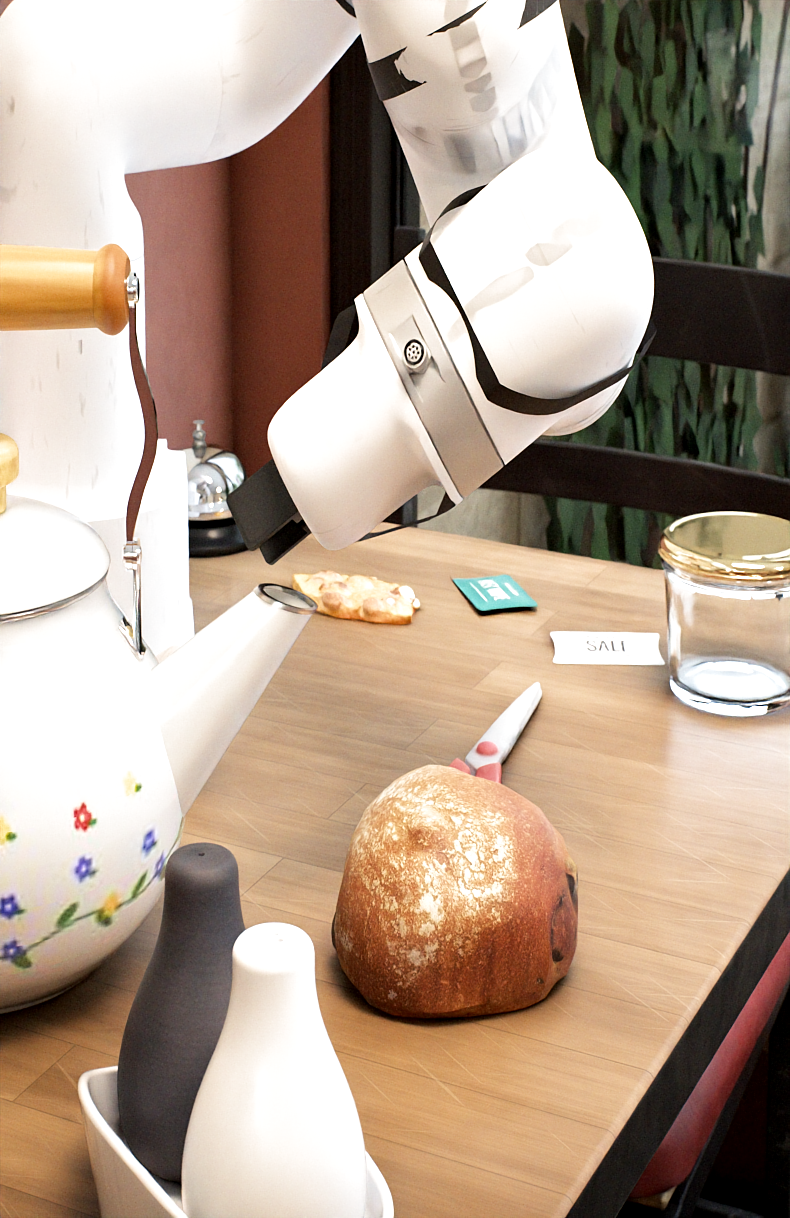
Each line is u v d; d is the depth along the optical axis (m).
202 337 2.145
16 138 1.130
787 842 1.016
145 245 2.036
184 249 2.100
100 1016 0.871
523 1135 0.797
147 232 2.037
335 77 2.119
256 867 0.989
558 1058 0.845
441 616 1.280
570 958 0.889
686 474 1.790
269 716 1.145
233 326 2.196
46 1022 0.866
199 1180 0.700
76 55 1.125
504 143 0.930
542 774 1.082
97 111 1.131
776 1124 1.801
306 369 2.166
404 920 0.860
